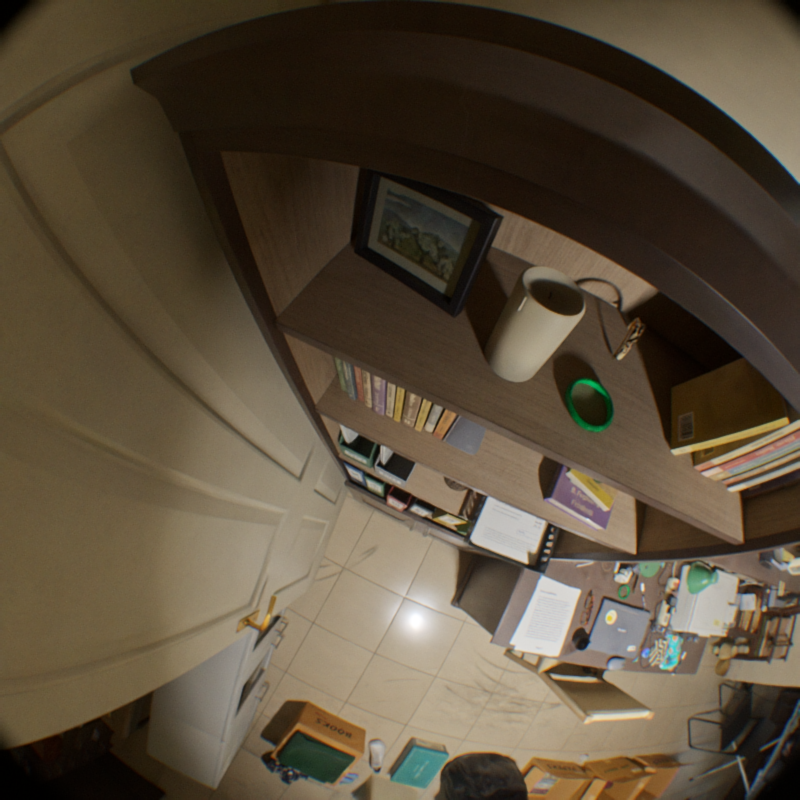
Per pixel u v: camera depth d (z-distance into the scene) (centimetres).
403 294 36.9
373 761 95.3
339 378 54.6
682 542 37.0
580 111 6.3
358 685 127.3
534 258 41.4
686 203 6.7
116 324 19.7
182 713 56.8
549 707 119.8
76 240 13.2
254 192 21.3
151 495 29.1
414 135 9.9
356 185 34.8
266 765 86.9
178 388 30.5
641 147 6.2
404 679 131.3
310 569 138.2
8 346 9.4
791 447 16.5
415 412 50.2
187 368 32.1
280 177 23.0
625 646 82.5
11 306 8.9
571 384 31.9
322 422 64.8
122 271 18.8
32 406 12.5
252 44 6.5
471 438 56.4
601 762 85.0
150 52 9.1
